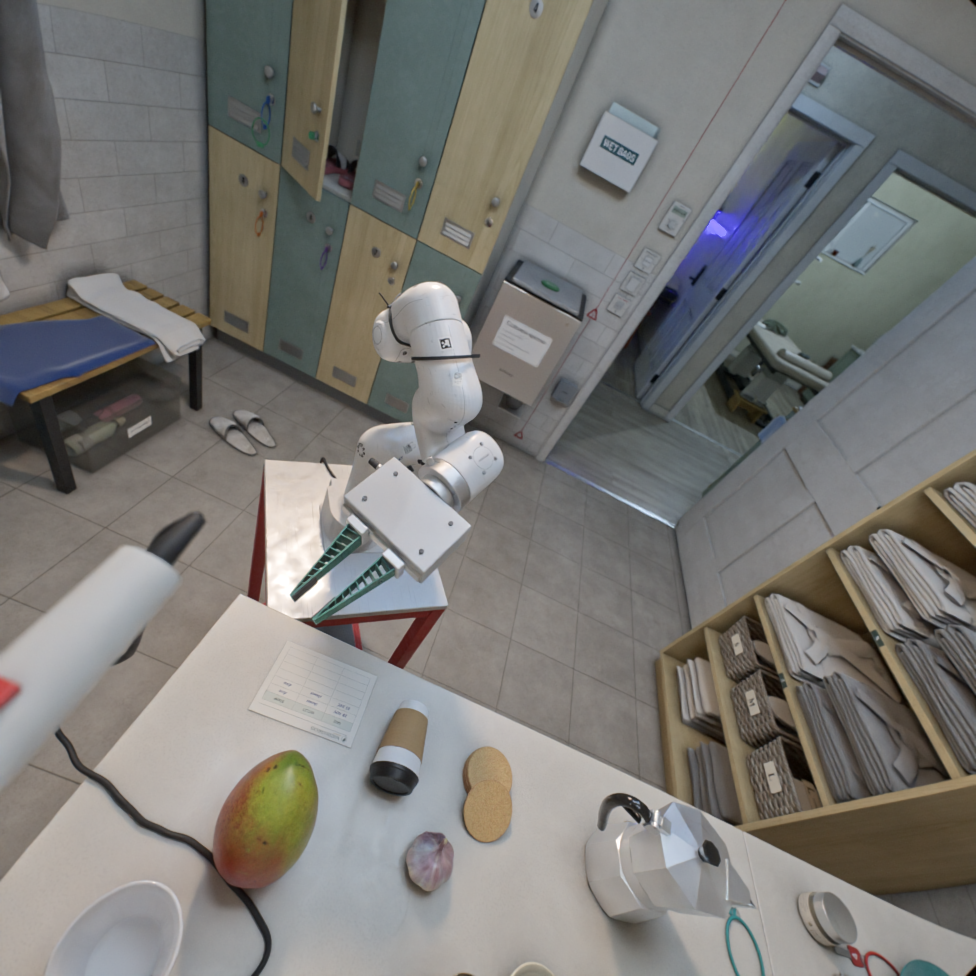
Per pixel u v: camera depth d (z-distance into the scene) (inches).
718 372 230.45
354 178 76.45
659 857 20.83
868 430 75.45
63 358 54.18
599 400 151.95
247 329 89.96
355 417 96.26
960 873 45.18
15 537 55.83
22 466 62.02
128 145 61.07
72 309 60.96
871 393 78.55
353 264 77.06
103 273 65.90
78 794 19.53
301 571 33.48
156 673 51.70
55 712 6.50
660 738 71.65
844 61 103.68
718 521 100.80
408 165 66.40
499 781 25.51
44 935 16.87
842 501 72.82
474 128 61.94
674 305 191.66
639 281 83.04
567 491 108.19
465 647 69.18
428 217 69.86
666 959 23.71
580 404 100.77
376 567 20.66
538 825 25.43
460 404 23.23
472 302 78.46
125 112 58.92
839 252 236.46
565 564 90.54
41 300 59.75
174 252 75.95
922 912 48.40
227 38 63.13
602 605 86.74
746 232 142.31
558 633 77.99
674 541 111.52
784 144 163.15
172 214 72.19
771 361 184.65
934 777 45.35
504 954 21.31
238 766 22.06
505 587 80.41
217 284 85.68
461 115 61.47
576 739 65.97
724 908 20.10
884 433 71.82
